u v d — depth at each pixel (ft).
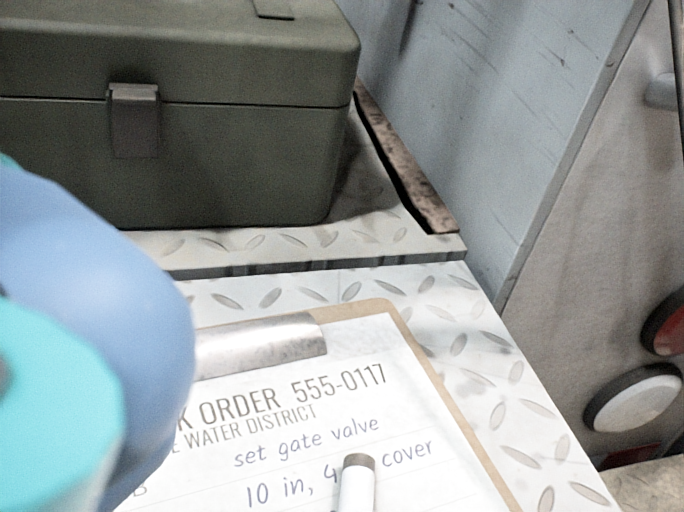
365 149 2.004
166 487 1.039
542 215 1.439
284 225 1.631
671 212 1.574
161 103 1.296
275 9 1.392
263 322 1.295
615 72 1.228
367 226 1.696
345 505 1.024
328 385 1.255
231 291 1.427
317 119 1.440
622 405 2.111
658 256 1.686
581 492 1.193
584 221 1.497
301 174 1.531
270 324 1.294
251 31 1.303
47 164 1.343
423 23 1.867
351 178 1.864
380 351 1.351
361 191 1.822
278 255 1.548
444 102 1.780
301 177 1.537
